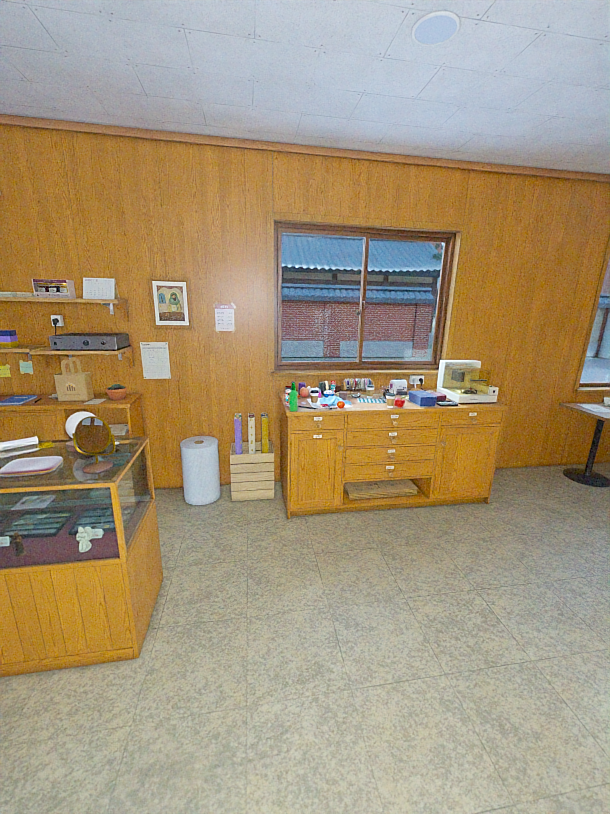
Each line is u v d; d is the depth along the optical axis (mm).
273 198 2759
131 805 1213
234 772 1302
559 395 3684
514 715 1507
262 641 1803
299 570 2287
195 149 2591
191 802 1223
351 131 2445
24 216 2530
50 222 2565
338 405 2657
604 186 3169
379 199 2888
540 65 1745
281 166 2710
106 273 2708
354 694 1570
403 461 2854
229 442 3230
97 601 1589
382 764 1335
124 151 2524
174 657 1713
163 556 2382
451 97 2024
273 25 1532
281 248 2947
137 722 1448
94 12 1490
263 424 2983
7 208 2502
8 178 2458
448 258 3210
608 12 1430
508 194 3048
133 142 2519
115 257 2690
